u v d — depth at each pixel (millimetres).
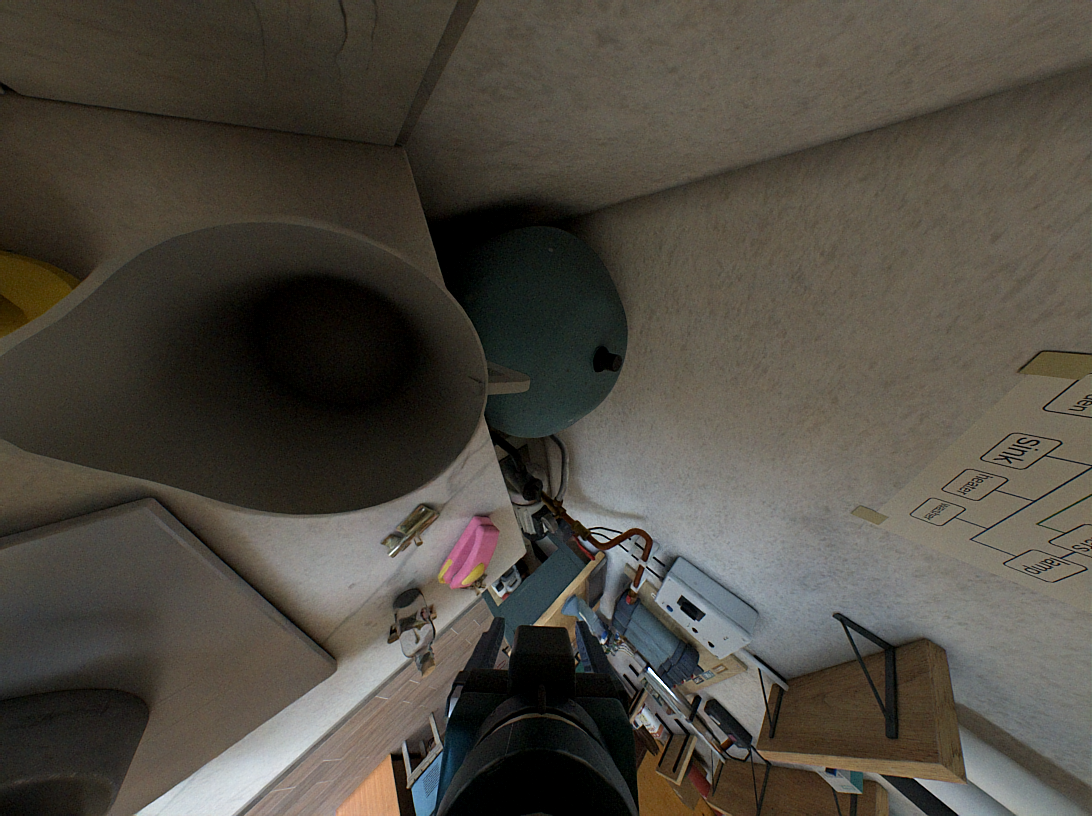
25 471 114
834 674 508
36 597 122
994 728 357
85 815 135
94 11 66
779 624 591
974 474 275
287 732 276
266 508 85
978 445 265
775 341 368
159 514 144
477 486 337
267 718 238
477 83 124
